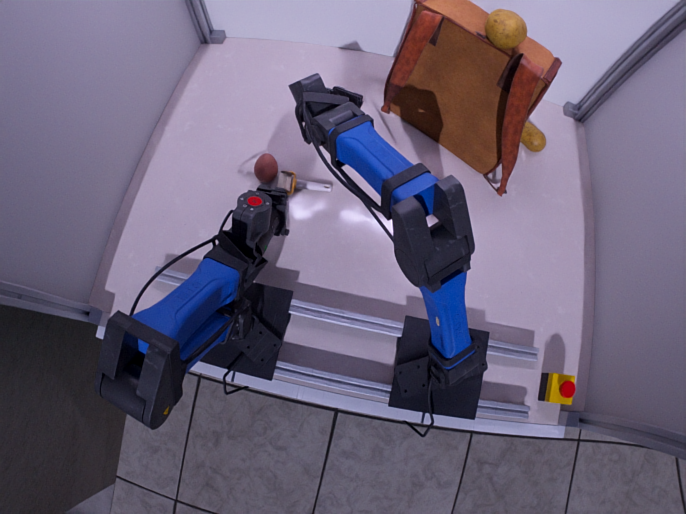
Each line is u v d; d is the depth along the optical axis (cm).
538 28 73.1
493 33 50.4
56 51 50.7
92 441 115.5
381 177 44.3
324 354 77.2
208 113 93.5
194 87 96.2
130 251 82.9
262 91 95.3
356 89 95.5
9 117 46.0
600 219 83.0
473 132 77.5
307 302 77.1
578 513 129.3
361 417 143.7
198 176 88.2
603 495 131.1
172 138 91.4
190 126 92.4
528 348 74.4
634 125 70.2
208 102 94.5
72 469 103.2
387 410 74.4
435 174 88.6
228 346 73.9
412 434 141.7
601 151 84.6
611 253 76.2
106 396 37.2
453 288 47.8
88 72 60.0
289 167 88.8
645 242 63.7
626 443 137.4
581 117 93.9
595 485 132.4
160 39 80.2
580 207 87.1
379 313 79.5
